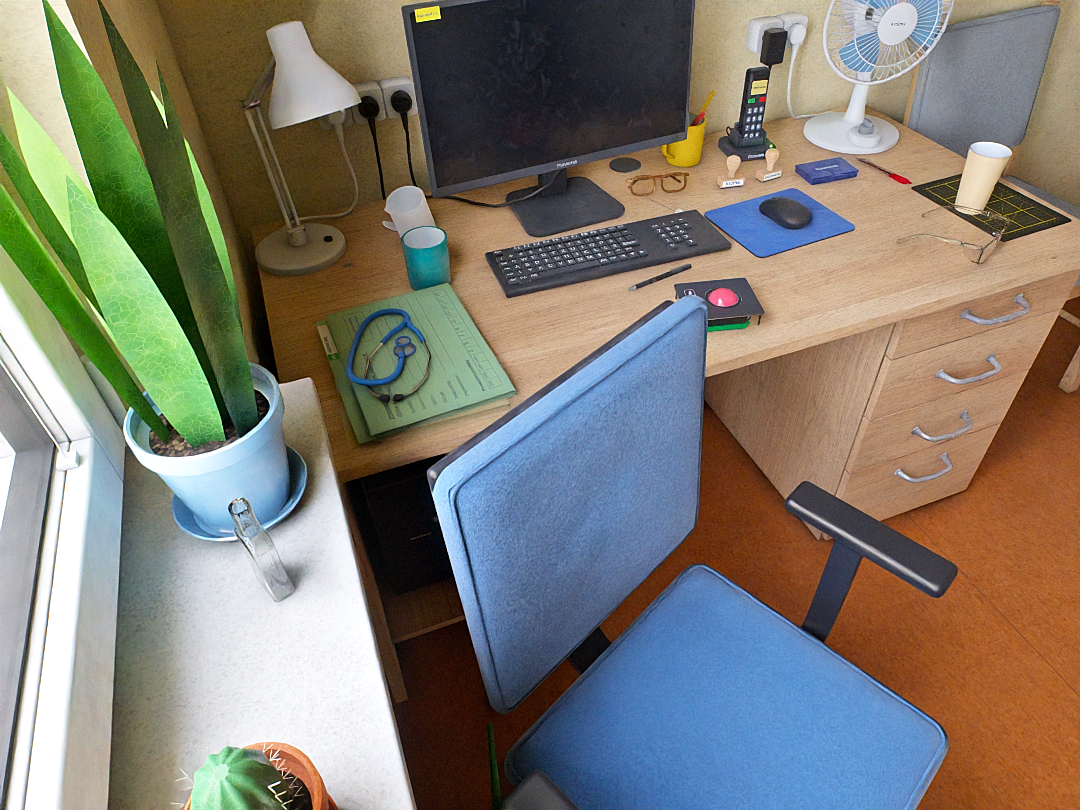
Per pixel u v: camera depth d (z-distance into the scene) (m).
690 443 1.025
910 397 1.514
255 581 0.721
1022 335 1.518
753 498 1.930
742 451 2.052
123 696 0.640
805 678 1.080
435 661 1.628
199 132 1.358
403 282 1.367
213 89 1.388
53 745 0.490
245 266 1.522
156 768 0.595
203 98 1.391
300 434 0.867
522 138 1.393
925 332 1.390
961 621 1.655
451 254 1.432
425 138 1.321
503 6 1.249
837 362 1.558
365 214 1.559
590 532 0.929
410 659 1.634
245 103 1.278
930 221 1.461
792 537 1.836
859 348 1.481
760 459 1.972
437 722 1.530
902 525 1.851
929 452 1.690
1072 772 1.418
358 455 1.051
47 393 0.663
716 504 1.920
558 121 1.403
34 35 0.598
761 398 1.885
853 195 1.547
